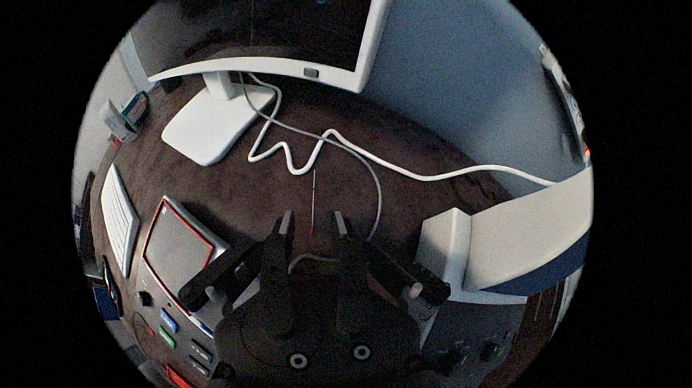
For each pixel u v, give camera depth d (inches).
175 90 9.81
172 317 2.67
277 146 7.36
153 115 8.14
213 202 6.14
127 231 3.68
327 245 6.13
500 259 2.51
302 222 6.36
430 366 2.35
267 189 6.71
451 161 8.88
